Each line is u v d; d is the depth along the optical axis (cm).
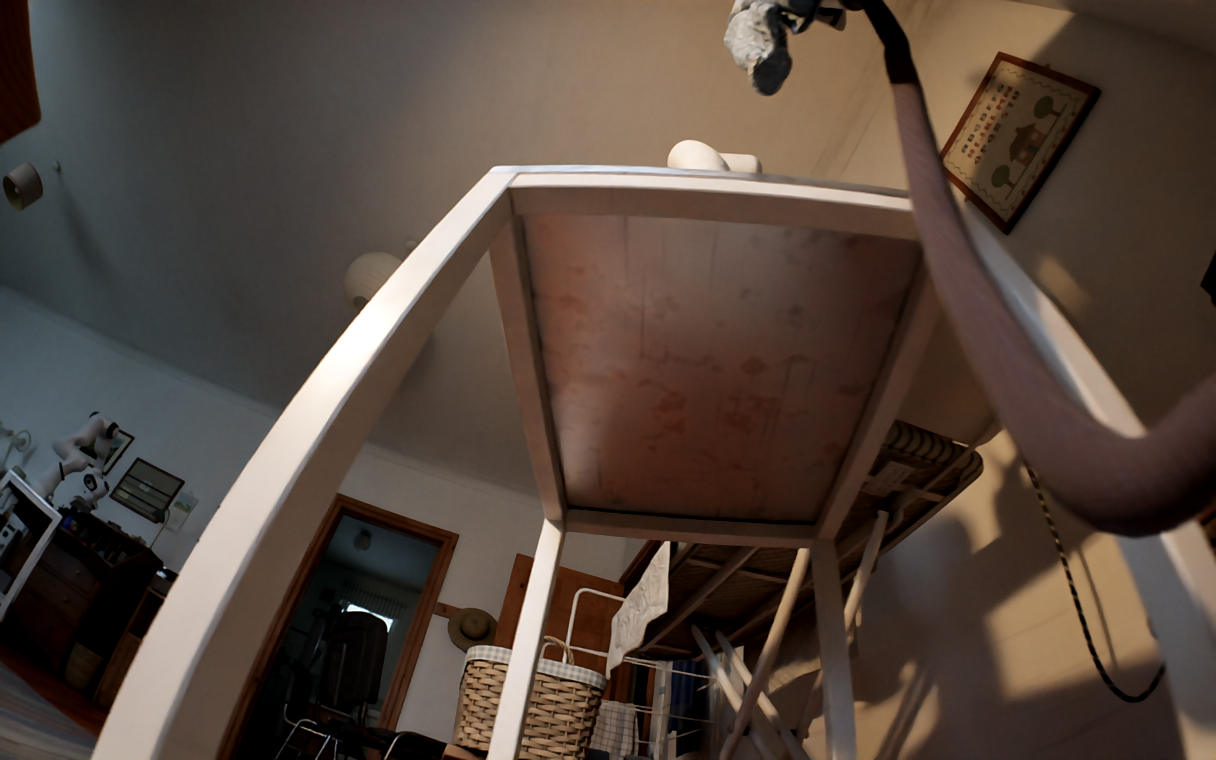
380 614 514.4
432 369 320.0
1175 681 9.9
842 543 86.3
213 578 12.0
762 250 37.8
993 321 16.6
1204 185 49.0
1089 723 47.9
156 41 177.8
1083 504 10.3
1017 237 95.1
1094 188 74.0
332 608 426.9
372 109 209.4
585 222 38.0
